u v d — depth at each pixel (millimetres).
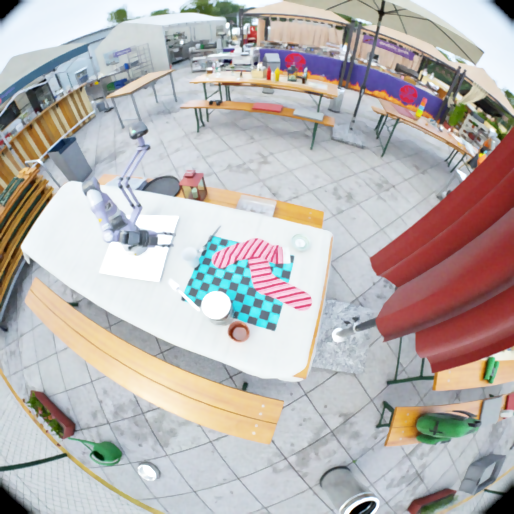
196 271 924
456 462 664
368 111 3690
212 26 5948
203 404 878
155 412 1173
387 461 909
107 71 5410
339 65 4000
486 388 1034
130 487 746
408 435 713
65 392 1111
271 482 912
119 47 4402
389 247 612
